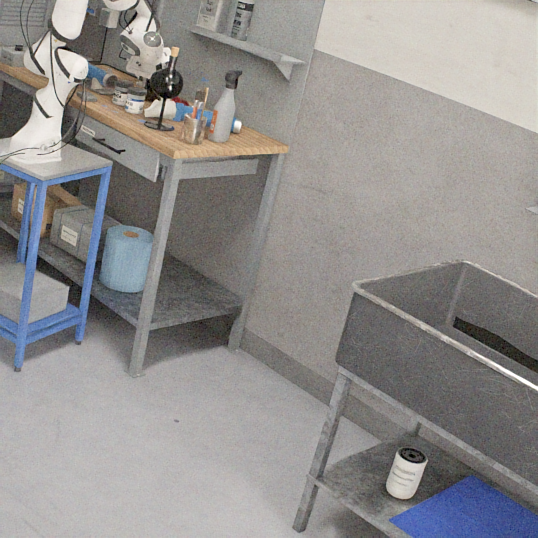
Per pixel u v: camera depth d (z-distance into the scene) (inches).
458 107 122.14
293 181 143.80
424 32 124.20
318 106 138.61
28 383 130.77
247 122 148.33
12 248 172.90
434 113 124.86
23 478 110.26
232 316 156.58
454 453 128.94
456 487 113.83
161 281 152.56
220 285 157.69
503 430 90.02
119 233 145.26
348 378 104.82
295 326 147.06
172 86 132.30
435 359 94.80
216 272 157.99
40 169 124.22
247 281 149.97
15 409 123.83
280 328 149.34
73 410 127.13
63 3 122.38
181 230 162.85
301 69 139.36
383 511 106.03
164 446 124.15
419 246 129.25
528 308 111.33
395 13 127.02
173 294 148.92
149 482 115.80
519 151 116.71
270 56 135.88
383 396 101.25
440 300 116.37
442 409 94.85
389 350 98.75
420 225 128.71
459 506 109.93
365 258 136.01
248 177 150.27
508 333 113.66
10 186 175.97
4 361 134.74
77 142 177.34
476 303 116.42
